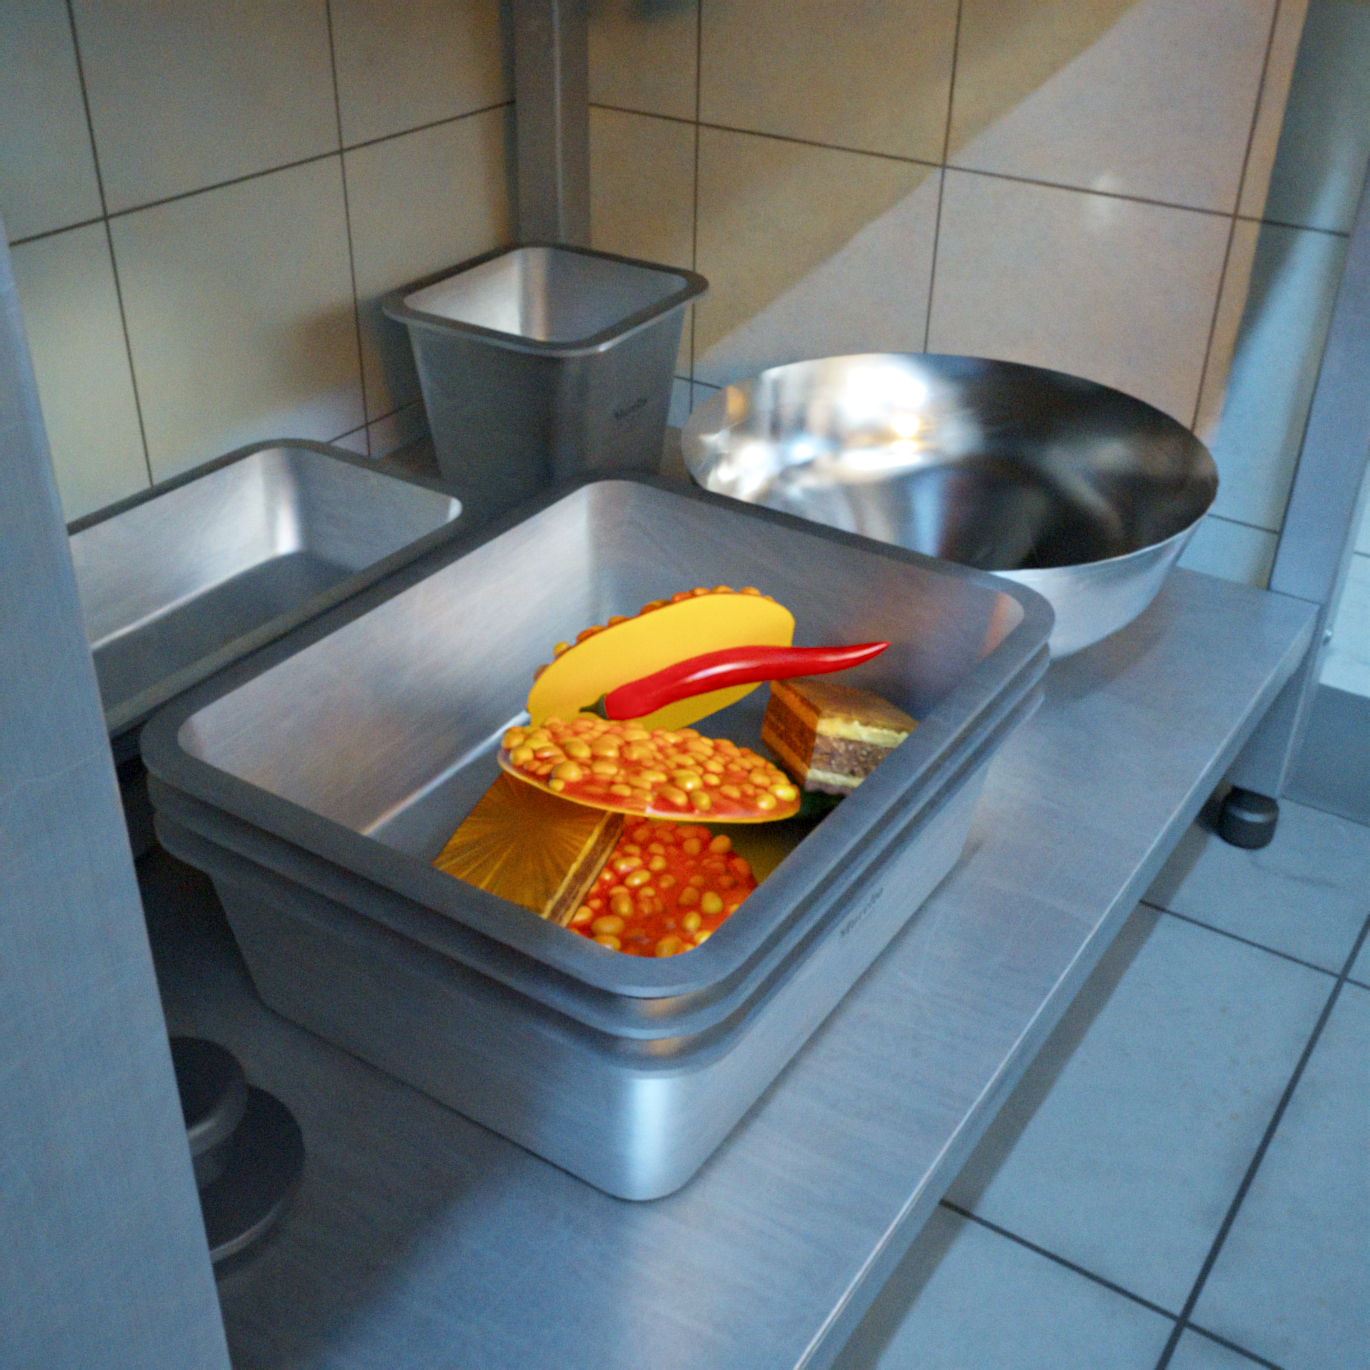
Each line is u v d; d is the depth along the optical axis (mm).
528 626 814
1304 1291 829
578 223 1239
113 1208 229
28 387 177
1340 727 1141
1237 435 1093
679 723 807
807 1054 683
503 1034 592
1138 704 920
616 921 671
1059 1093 939
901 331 1197
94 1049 216
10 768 190
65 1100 214
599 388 1004
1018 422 1052
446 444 1055
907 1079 672
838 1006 708
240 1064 606
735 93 1188
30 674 188
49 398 988
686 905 686
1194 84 1012
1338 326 946
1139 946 1048
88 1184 223
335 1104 655
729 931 541
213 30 1008
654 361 1052
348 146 1131
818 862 573
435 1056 631
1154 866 826
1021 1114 924
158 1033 226
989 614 750
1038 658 729
